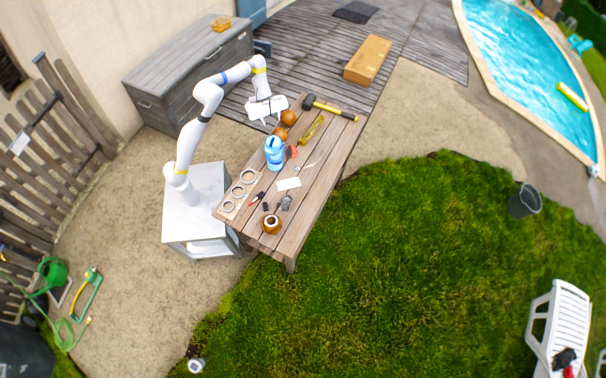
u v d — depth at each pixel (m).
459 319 1.617
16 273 1.246
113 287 1.579
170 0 1.770
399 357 1.478
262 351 1.498
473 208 1.993
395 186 2.094
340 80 2.652
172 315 1.547
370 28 3.286
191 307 1.588
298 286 1.715
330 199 2.023
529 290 1.699
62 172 1.558
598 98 3.816
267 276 1.734
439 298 1.695
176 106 1.874
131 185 1.979
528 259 1.795
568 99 3.401
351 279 1.752
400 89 2.670
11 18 1.130
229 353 1.474
